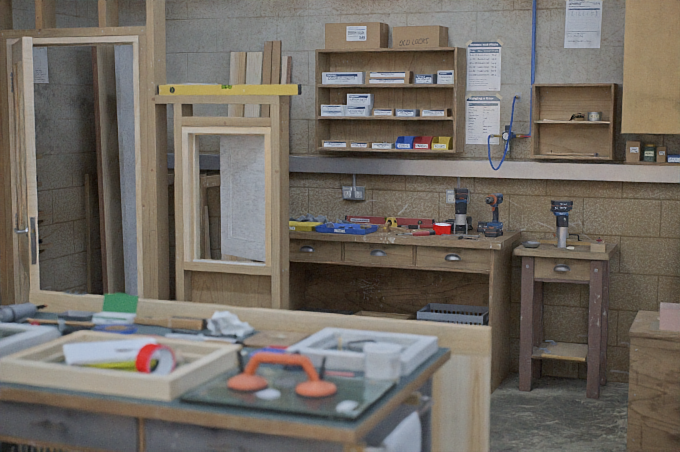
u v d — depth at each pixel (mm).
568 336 6370
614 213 6193
